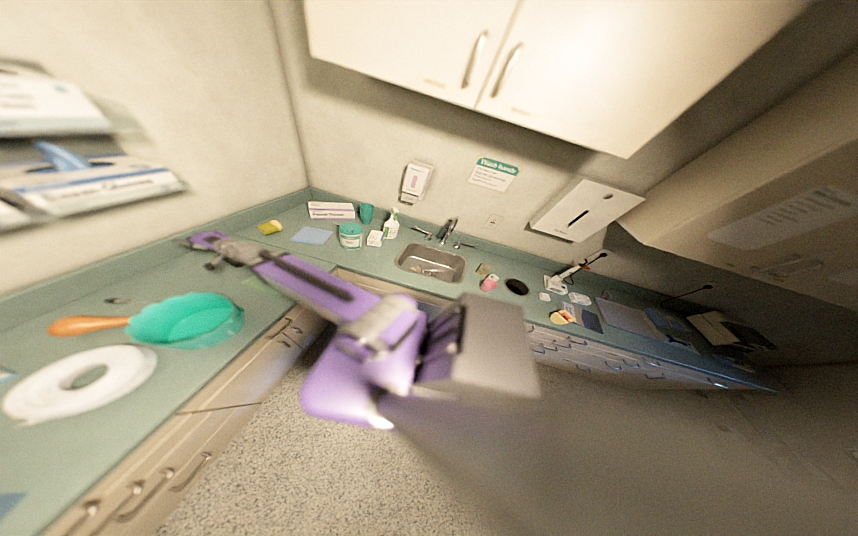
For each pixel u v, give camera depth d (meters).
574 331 0.974
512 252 1.291
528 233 1.164
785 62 0.533
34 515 0.332
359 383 0.437
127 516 0.523
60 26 0.389
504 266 1.255
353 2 0.433
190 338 0.566
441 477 0.101
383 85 0.755
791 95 0.570
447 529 0.887
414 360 0.503
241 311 0.659
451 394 0.579
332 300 0.419
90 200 0.441
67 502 0.348
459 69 0.481
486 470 0.068
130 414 0.438
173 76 0.544
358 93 0.792
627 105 0.469
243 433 0.952
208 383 0.525
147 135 0.553
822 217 0.564
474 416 0.096
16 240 0.455
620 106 0.473
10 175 0.378
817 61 0.522
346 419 0.389
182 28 0.519
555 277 1.207
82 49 0.418
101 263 0.581
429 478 0.992
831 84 0.508
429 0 0.409
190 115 0.610
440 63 0.480
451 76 0.494
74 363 0.443
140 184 0.497
